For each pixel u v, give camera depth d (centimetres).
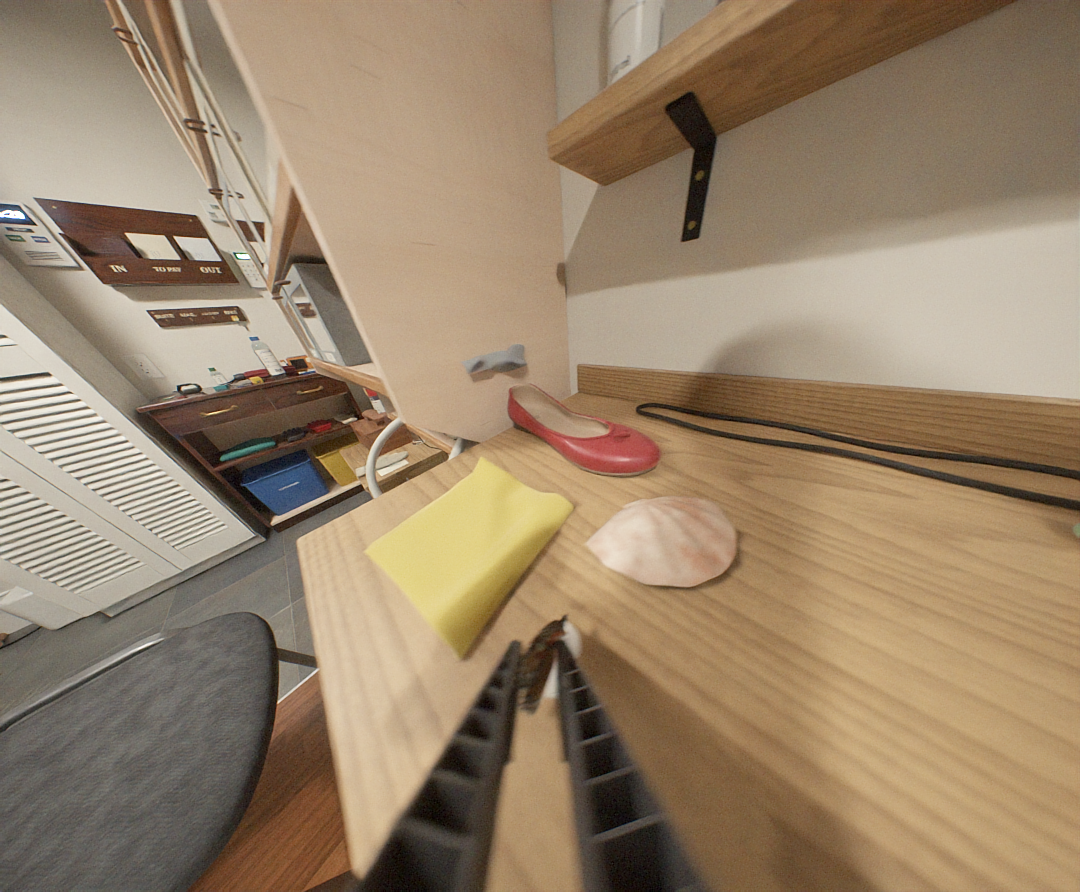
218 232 120.5
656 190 31.3
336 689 12.9
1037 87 16.4
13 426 82.4
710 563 15.9
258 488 134.3
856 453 24.0
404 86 22.3
